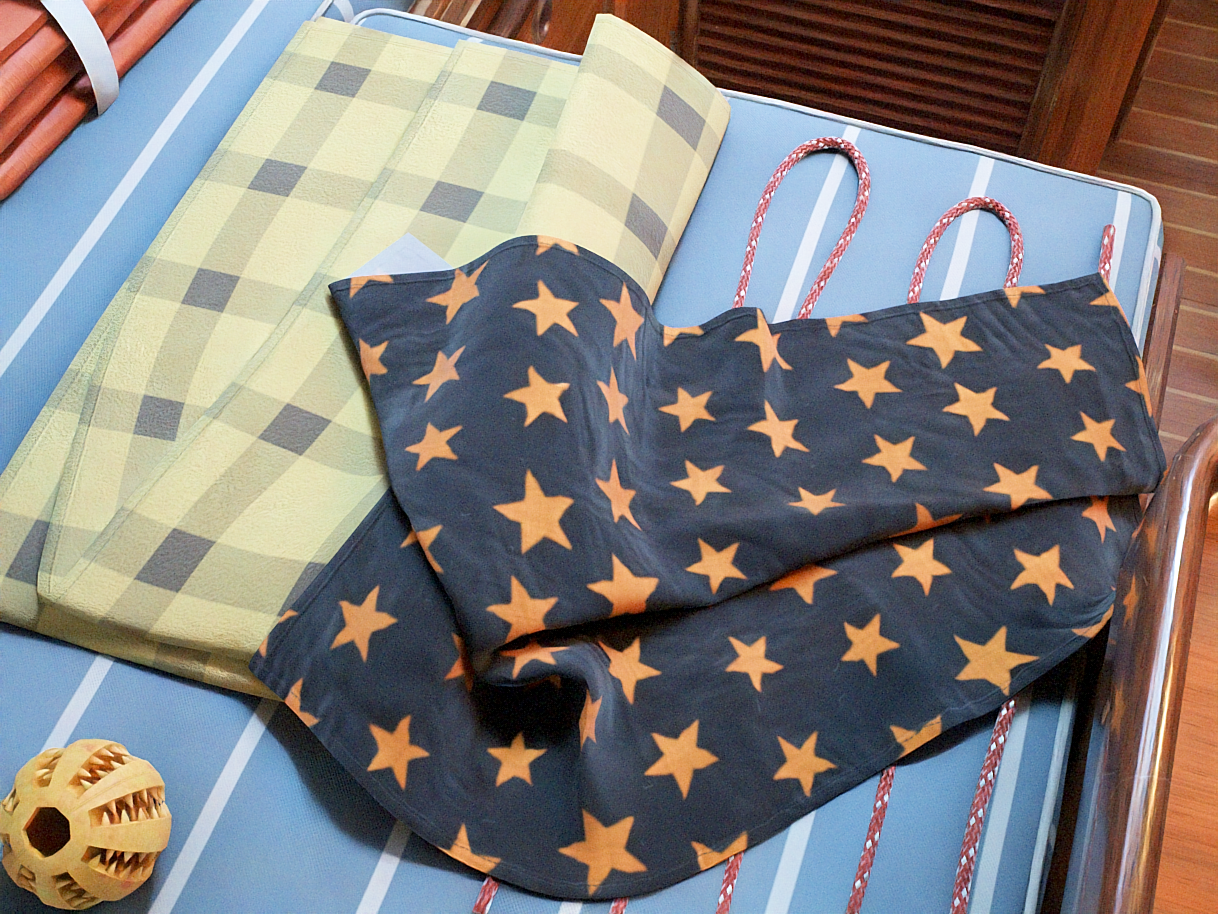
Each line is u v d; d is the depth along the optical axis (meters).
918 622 0.739
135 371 0.815
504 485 0.712
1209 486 0.605
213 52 0.981
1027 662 0.725
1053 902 0.705
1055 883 0.714
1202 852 0.564
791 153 0.922
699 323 0.850
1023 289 0.861
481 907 0.661
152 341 0.827
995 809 0.699
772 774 0.695
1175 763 0.584
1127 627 0.606
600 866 0.670
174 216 0.879
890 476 0.783
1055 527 0.770
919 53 1.649
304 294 0.838
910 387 0.819
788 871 0.672
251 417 0.791
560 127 0.838
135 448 0.787
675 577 0.742
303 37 0.969
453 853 0.671
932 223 0.894
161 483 0.767
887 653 0.725
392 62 0.953
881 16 1.624
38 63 0.882
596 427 0.748
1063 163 1.717
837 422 0.807
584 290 0.781
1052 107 1.638
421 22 1.012
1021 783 0.708
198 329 0.832
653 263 0.836
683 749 0.701
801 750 0.704
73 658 0.735
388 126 0.921
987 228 0.893
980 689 0.724
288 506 0.756
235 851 0.680
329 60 0.954
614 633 0.737
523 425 0.726
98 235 0.894
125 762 0.646
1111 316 0.848
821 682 0.722
